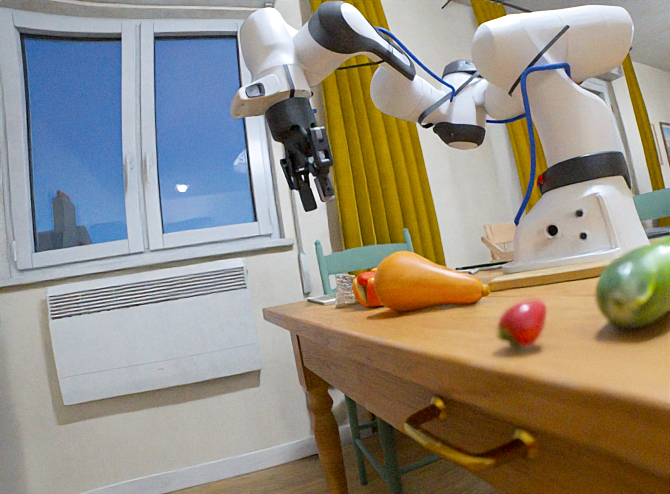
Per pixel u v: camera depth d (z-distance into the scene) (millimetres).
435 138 1948
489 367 166
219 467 1354
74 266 1293
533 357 160
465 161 2014
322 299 720
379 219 1569
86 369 1140
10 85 1223
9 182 1214
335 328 370
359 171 1545
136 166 1409
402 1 1990
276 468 1420
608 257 388
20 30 1270
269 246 1511
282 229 1615
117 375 1183
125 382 1191
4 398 1090
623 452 102
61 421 1152
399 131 1660
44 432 1125
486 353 185
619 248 394
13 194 1200
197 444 1344
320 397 760
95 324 1172
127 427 1246
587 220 423
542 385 135
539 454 191
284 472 1378
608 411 107
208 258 1448
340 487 750
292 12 1697
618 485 145
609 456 149
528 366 150
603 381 113
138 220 1396
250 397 1452
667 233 615
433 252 1619
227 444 1391
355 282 489
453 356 195
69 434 1157
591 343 157
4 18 1237
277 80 508
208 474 1332
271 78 507
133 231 1384
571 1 2211
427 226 1625
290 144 560
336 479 749
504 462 191
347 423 1600
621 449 103
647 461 95
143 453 1255
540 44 430
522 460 204
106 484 1185
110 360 1179
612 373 117
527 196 499
